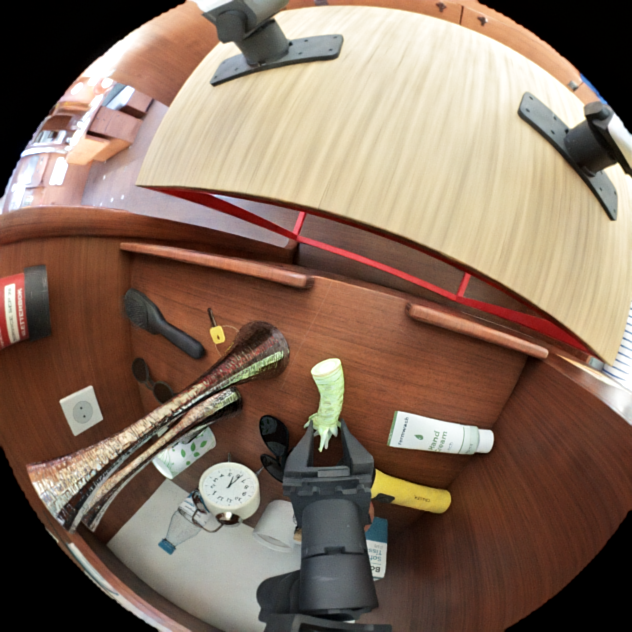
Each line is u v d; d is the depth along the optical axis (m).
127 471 0.117
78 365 0.208
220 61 0.151
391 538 0.312
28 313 0.074
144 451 0.149
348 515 0.140
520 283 0.160
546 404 0.146
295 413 0.276
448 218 0.165
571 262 0.137
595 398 0.084
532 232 0.146
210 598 0.161
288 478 0.165
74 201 1.434
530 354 0.168
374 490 0.226
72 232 0.149
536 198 0.135
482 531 0.137
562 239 0.136
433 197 0.163
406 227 0.175
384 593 0.195
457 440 0.207
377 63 0.130
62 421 0.156
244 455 0.321
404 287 1.025
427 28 0.084
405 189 0.167
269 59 0.132
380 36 0.110
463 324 0.178
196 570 0.229
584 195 0.110
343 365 0.247
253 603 0.190
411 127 0.149
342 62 0.137
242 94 0.167
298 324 0.248
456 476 0.250
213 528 0.373
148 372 0.339
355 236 1.022
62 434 0.149
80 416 0.199
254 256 0.746
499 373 0.211
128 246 0.247
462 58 0.099
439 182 0.158
